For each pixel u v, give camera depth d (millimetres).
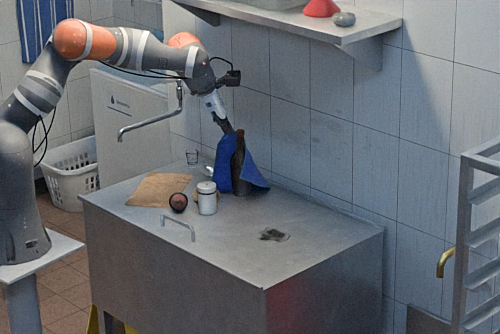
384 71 3480
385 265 3738
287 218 3690
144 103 5228
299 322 3421
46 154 5945
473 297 3481
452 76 3282
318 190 3880
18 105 3483
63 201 5839
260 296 3270
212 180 3887
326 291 3474
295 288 3360
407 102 3446
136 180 4013
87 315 4873
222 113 3734
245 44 3941
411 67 3391
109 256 3842
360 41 3372
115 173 5603
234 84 3690
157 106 5155
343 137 3707
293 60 3779
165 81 4138
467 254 2553
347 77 3610
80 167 6107
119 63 3566
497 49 3131
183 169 4096
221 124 3749
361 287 3600
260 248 3495
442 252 3523
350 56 3571
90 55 3483
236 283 3326
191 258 3466
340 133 3712
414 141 3473
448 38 3251
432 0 3253
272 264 3394
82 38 3448
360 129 3636
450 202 3435
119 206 3811
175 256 3531
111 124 5496
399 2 3350
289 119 3884
